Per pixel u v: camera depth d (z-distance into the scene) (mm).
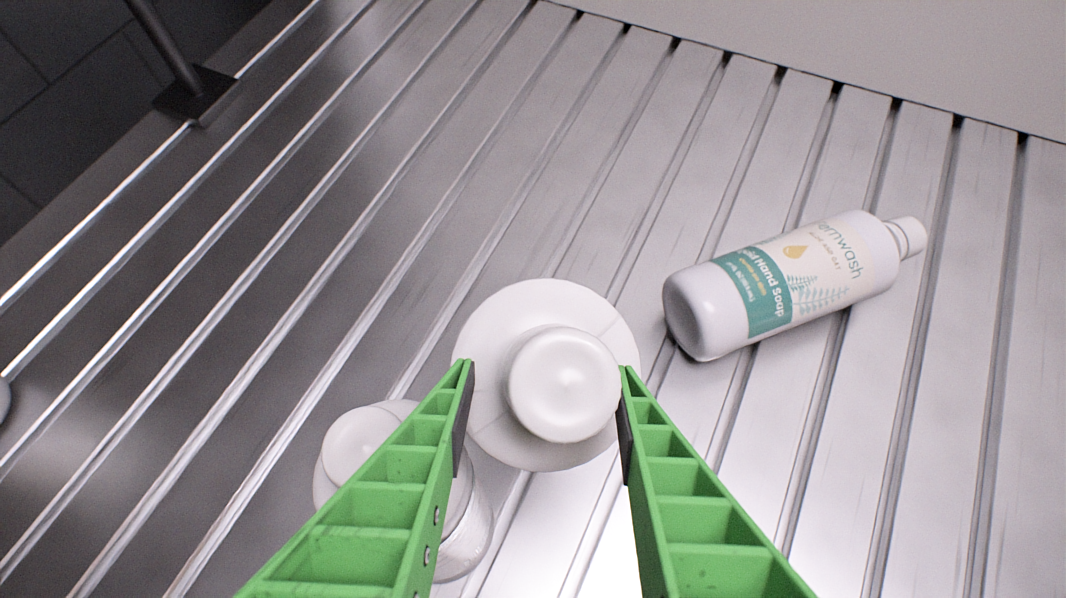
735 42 568
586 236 473
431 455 135
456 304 459
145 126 548
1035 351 414
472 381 174
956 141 521
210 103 544
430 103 553
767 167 504
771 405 400
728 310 370
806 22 523
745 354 432
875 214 476
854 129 523
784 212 480
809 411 410
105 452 404
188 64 528
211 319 449
